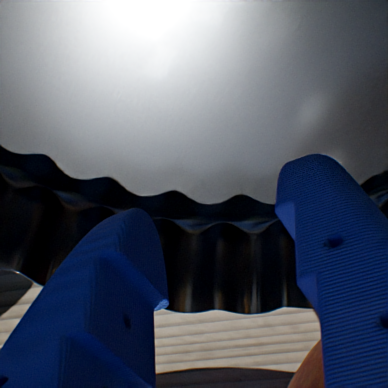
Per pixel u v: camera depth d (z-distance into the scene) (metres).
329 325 0.058
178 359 0.188
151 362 0.081
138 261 0.082
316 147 0.124
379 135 0.121
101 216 0.140
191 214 0.141
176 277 0.138
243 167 0.129
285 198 0.071
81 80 0.118
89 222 0.139
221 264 0.136
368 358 0.054
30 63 0.116
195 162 0.130
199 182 0.133
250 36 0.108
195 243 0.142
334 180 0.070
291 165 0.076
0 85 0.120
